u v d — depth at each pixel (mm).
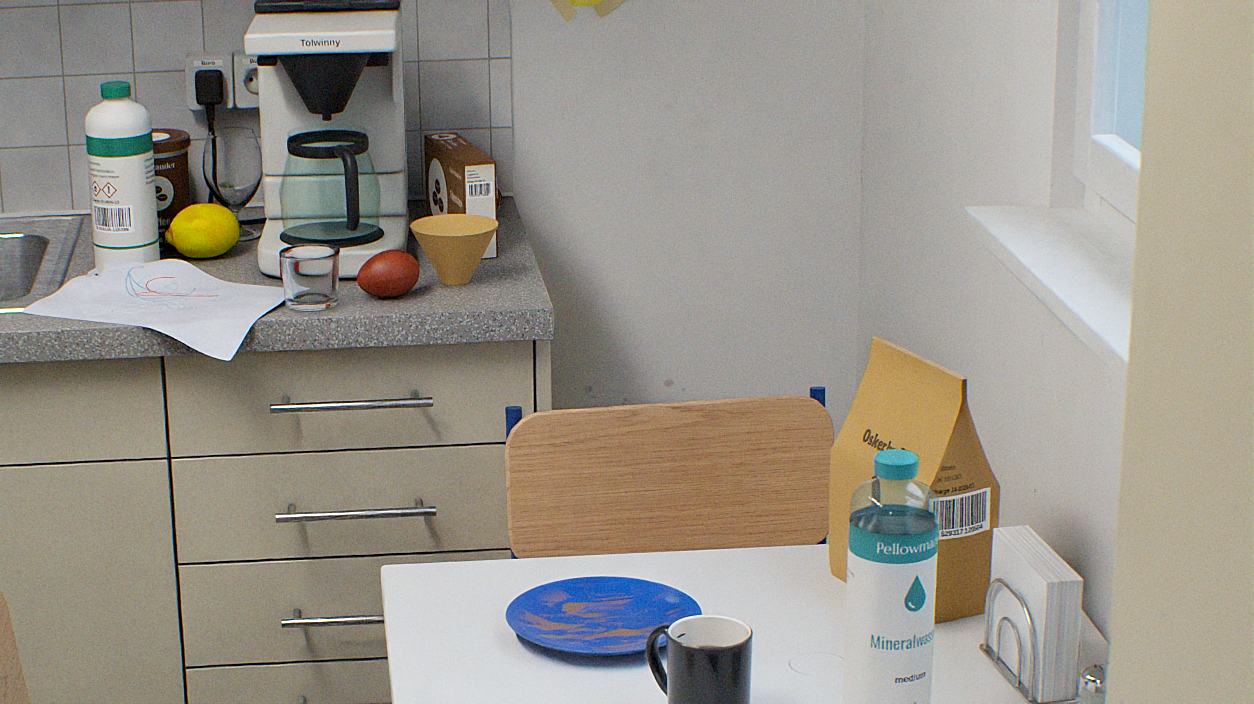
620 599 2642
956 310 3164
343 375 3148
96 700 3277
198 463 3174
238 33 3538
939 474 2522
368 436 3178
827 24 3602
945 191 3188
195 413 3151
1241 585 1242
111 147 3227
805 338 3765
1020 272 2535
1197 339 1300
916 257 3364
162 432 3157
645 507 3112
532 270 3263
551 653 2536
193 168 3601
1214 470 1279
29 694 3268
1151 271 1377
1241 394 1232
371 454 3186
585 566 2754
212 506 3195
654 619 2595
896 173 3456
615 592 2654
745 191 3680
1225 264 1249
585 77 3605
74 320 3095
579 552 3113
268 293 3187
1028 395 2854
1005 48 2871
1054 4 2669
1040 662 2376
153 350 3077
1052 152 2711
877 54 3533
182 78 3555
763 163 3667
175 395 3141
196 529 3205
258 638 3263
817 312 3752
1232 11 1219
